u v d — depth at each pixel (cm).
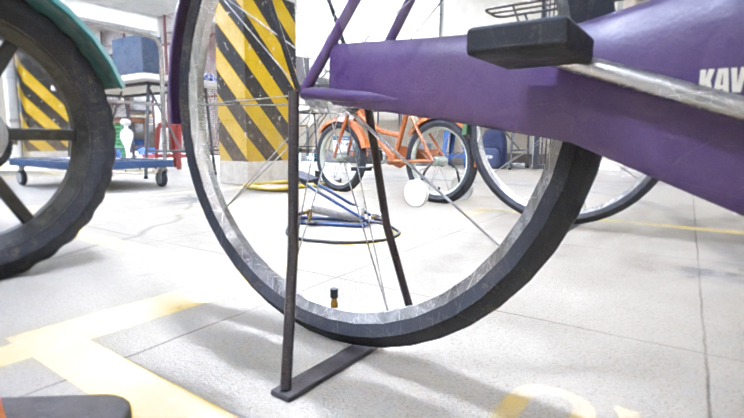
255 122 301.6
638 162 38.3
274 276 72.8
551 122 41.9
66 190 105.2
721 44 34.3
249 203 216.1
